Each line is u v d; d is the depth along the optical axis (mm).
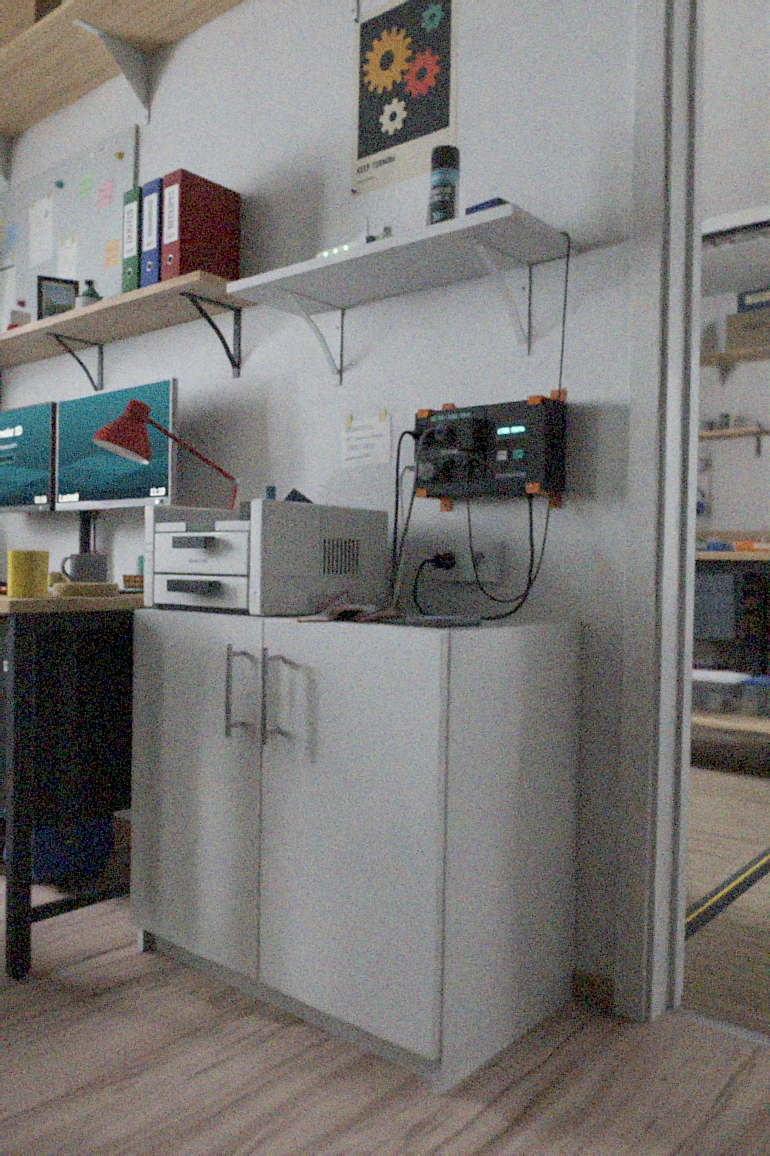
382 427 2009
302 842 1536
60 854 2208
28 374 3006
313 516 1712
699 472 6061
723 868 2460
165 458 2272
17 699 1713
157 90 2549
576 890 1704
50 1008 1618
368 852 1440
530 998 1577
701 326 6110
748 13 2971
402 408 1975
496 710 1467
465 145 1866
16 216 3035
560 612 1726
